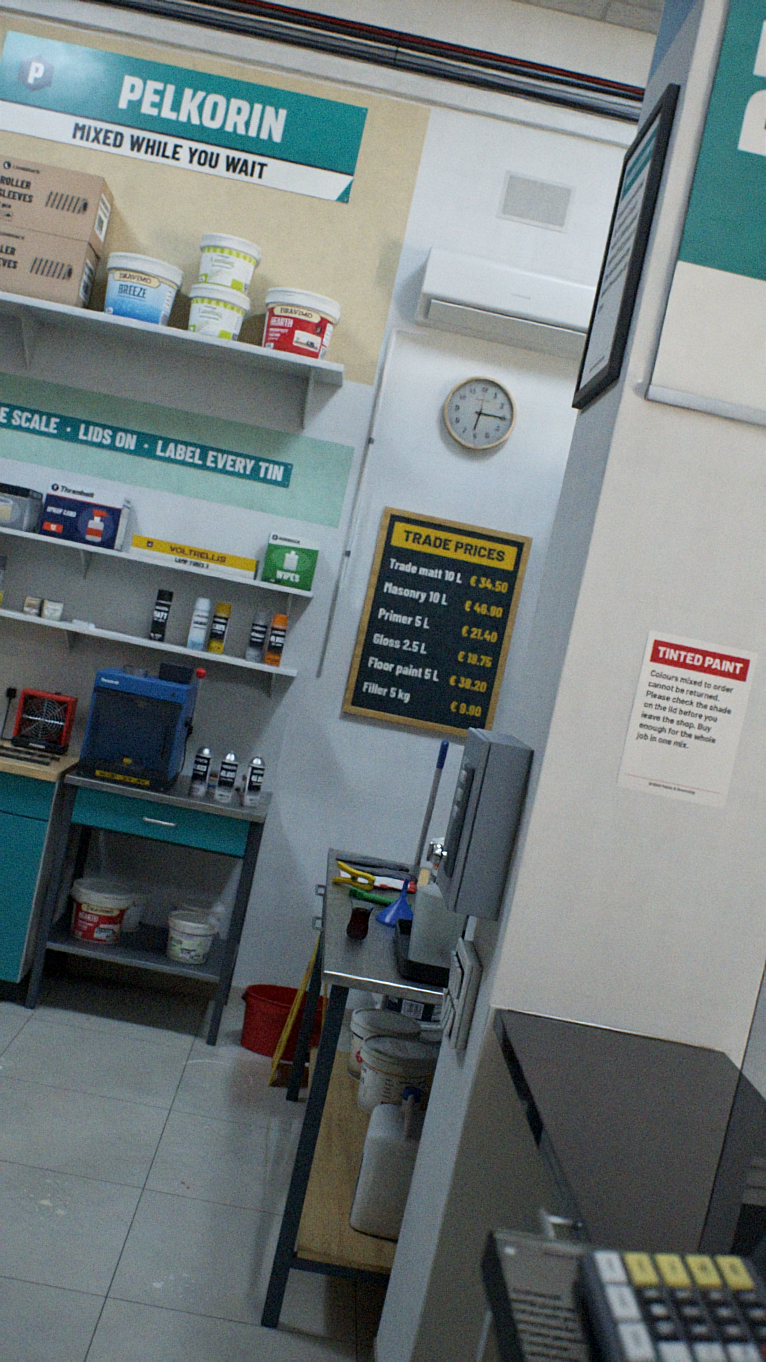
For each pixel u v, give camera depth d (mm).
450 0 5378
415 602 5478
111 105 5344
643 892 2487
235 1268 3352
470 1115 2483
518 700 2916
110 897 5037
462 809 2593
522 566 5480
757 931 2499
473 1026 2601
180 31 5306
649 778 2475
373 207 5408
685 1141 1950
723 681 2471
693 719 2473
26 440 5404
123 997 5321
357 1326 3195
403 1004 4966
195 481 5437
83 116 5342
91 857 5497
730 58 2409
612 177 5437
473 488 5480
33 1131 3901
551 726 2466
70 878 5498
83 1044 4703
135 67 5340
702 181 2416
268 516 5455
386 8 5370
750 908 2496
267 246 5401
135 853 5503
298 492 5454
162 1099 4358
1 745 5098
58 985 5294
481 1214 2493
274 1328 3107
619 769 2472
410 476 5468
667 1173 1806
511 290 5245
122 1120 4121
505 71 5397
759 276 2429
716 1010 2503
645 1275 1371
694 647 2466
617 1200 1678
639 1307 1315
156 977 5525
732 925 2496
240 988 5540
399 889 4110
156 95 5348
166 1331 2997
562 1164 1762
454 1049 2780
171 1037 4973
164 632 5284
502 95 5405
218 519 5448
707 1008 2502
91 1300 3058
